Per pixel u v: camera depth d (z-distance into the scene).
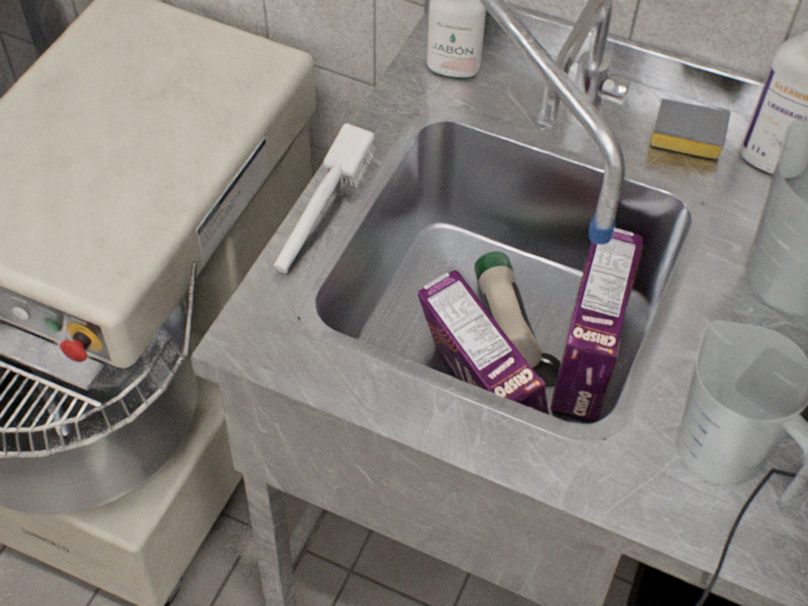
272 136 1.852
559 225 1.765
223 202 1.764
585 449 1.393
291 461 1.569
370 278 1.707
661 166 1.660
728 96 1.709
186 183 1.731
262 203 1.965
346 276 1.604
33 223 1.681
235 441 1.598
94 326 1.613
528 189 1.738
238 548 2.277
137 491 1.980
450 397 1.431
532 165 1.700
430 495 1.470
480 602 2.224
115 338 1.622
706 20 1.653
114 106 1.819
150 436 1.817
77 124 1.795
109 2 1.957
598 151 1.675
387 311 1.769
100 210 1.697
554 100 1.433
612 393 1.692
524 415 1.417
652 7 1.674
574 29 1.453
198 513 2.121
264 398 1.459
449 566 2.263
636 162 1.664
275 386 1.436
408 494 1.494
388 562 2.266
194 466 2.020
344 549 2.279
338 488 1.569
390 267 1.781
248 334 1.480
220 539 2.287
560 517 1.361
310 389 1.434
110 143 1.774
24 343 1.708
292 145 1.998
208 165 1.753
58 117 1.803
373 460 1.466
